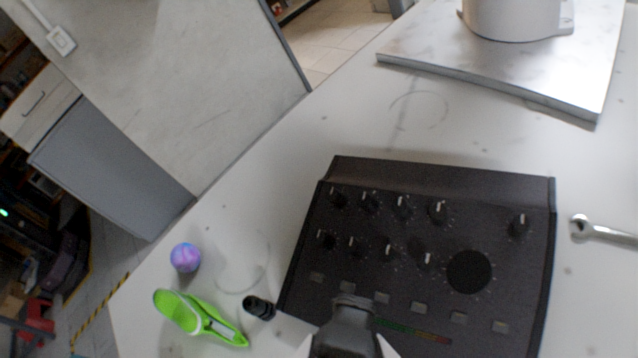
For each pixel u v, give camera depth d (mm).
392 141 320
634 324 128
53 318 1659
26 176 2540
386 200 223
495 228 177
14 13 688
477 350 152
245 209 346
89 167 1248
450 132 296
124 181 1410
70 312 1612
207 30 1266
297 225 302
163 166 1413
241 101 1561
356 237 222
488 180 202
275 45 1539
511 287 158
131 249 1722
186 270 300
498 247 171
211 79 1394
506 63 301
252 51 1470
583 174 207
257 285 276
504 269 164
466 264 165
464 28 374
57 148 1101
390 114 347
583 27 285
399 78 382
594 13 292
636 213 166
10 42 1964
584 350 137
